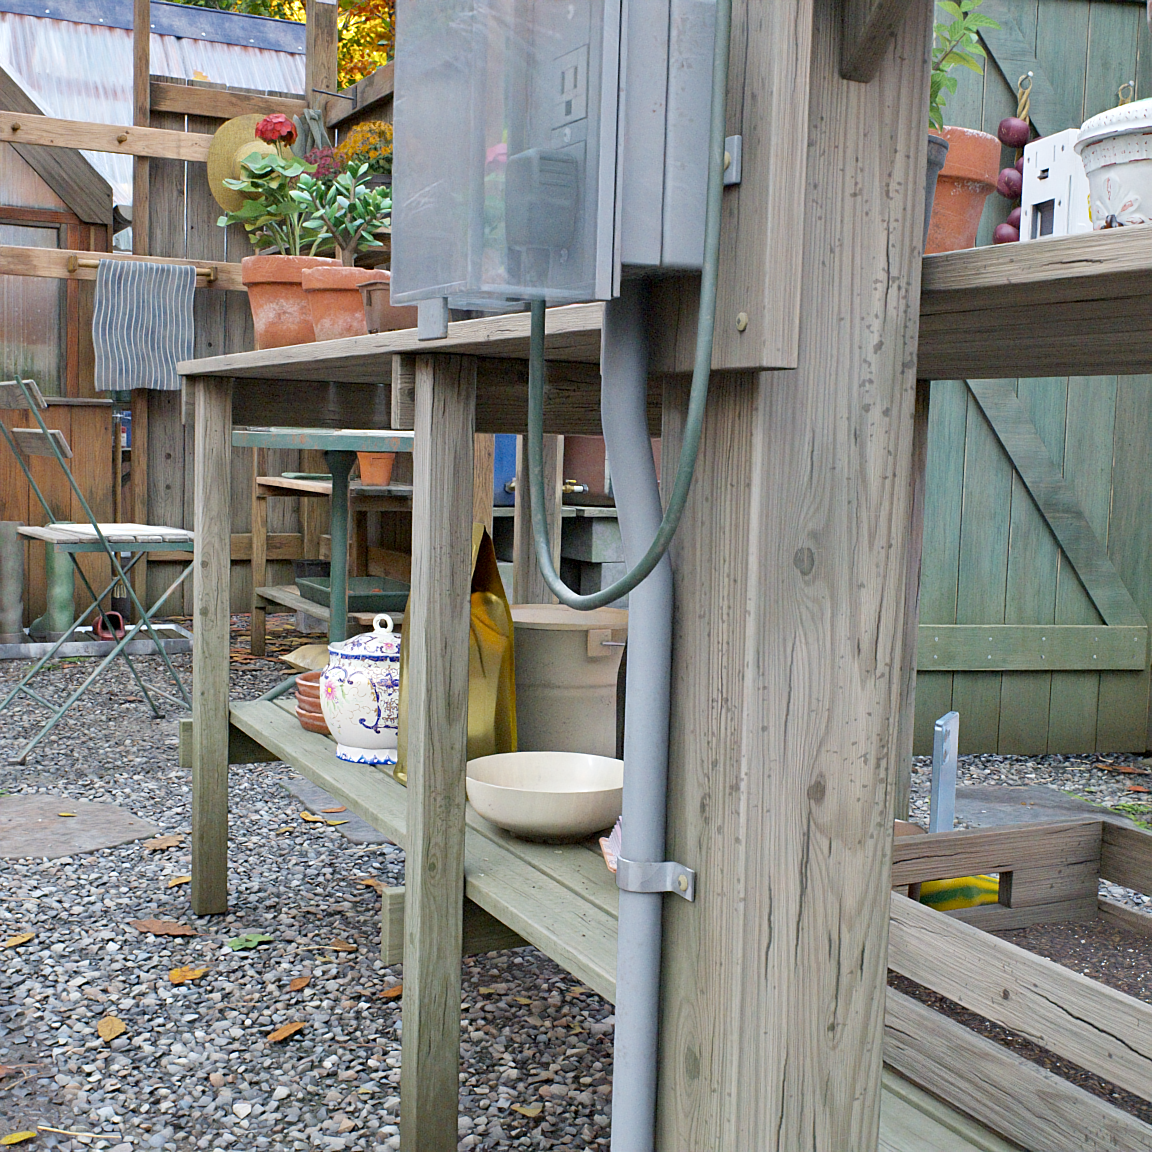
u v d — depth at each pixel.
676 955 0.741
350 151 4.025
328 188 4.457
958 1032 0.932
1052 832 1.189
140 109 4.955
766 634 0.684
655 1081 0.752
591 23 0.646
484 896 1.384
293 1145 1.536
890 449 0.705
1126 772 3.453
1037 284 0.663
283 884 2.398
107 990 1.935
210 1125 1.574
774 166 0.628
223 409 2.175
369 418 2.315
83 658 4.597
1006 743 3.465
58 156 5.048
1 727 3.566
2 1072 1.659
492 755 1.650
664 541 0.612
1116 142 0.837
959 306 0.776
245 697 4.067
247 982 1.973
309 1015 1.880
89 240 5.134
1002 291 0.697
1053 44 3.336
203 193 5.137
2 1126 1.547
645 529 0.718
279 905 2.293
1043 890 1.191
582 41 0.618
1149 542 3.497
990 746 3.457
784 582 0.686
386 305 1.606
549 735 1.835
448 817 1.404
